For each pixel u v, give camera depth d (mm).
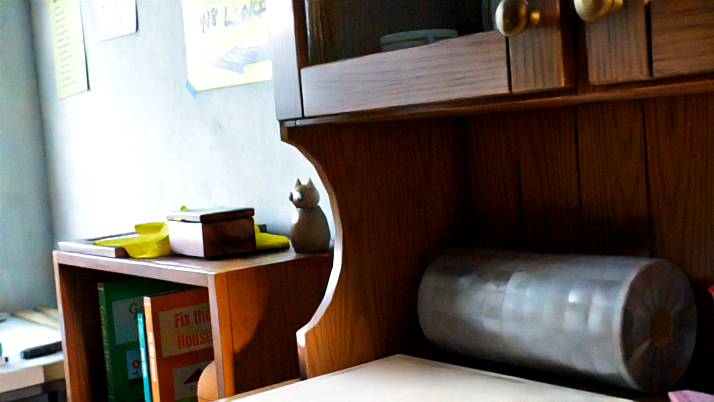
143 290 1733
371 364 1090
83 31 2296
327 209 1550
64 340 1702
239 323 1242
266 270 1269
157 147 2035
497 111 1100
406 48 850
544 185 1129
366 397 953
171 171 1993
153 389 1555
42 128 2601
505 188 1181
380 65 880
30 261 2590
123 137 2172
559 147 1105
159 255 1445
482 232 1222
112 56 2174
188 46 1873
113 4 2136
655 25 641
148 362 1584
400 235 1162
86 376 1727
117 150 2207
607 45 673
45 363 1841
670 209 993
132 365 1719
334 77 939
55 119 2513
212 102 1820
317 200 1369
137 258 1465
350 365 1111
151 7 1987
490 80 769
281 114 1023
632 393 934
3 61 2542
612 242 1058
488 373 1010
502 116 1172
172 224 1440
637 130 1016
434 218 1199
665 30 635
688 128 966
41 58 2549
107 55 2196
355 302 1116
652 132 1001
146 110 2059
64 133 2470
